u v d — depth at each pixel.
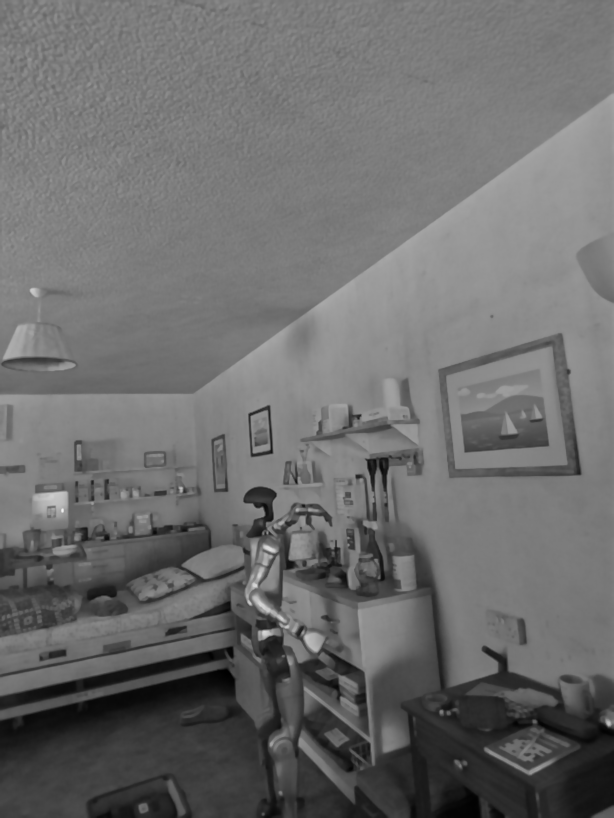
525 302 1.775
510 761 1.274
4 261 2.268
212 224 2.078
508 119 1.569
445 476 2.150
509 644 1.854
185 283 2.675
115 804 1.861
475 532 1.999
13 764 2.699
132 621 3.087
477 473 1.958
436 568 2.207
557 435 1.659
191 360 4.391
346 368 2.871
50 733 3.014
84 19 1.129
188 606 3.232
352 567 2.278
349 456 2.853
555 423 1.665
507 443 1.843
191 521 5.861
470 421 2.006
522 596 1.800
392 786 1.765
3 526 5.100
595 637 1.557
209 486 5.478
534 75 1.396
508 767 1.265
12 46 1.183
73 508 5.382
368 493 2.683
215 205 1.936
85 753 2.756
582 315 1.584
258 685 2.790
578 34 1.270
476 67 1.352
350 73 1.340
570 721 1.383
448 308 2.122
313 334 3.233
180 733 2.897
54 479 5.347
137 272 2.491
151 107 1.407
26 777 2.566
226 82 1.339
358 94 1.417
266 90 1.377
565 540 1.645
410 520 2.366
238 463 4.596
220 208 1.960
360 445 2.648
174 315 3.174
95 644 2.939
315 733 2.567
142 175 1.714
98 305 2.901
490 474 1.898
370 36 1.230
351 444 2.832
